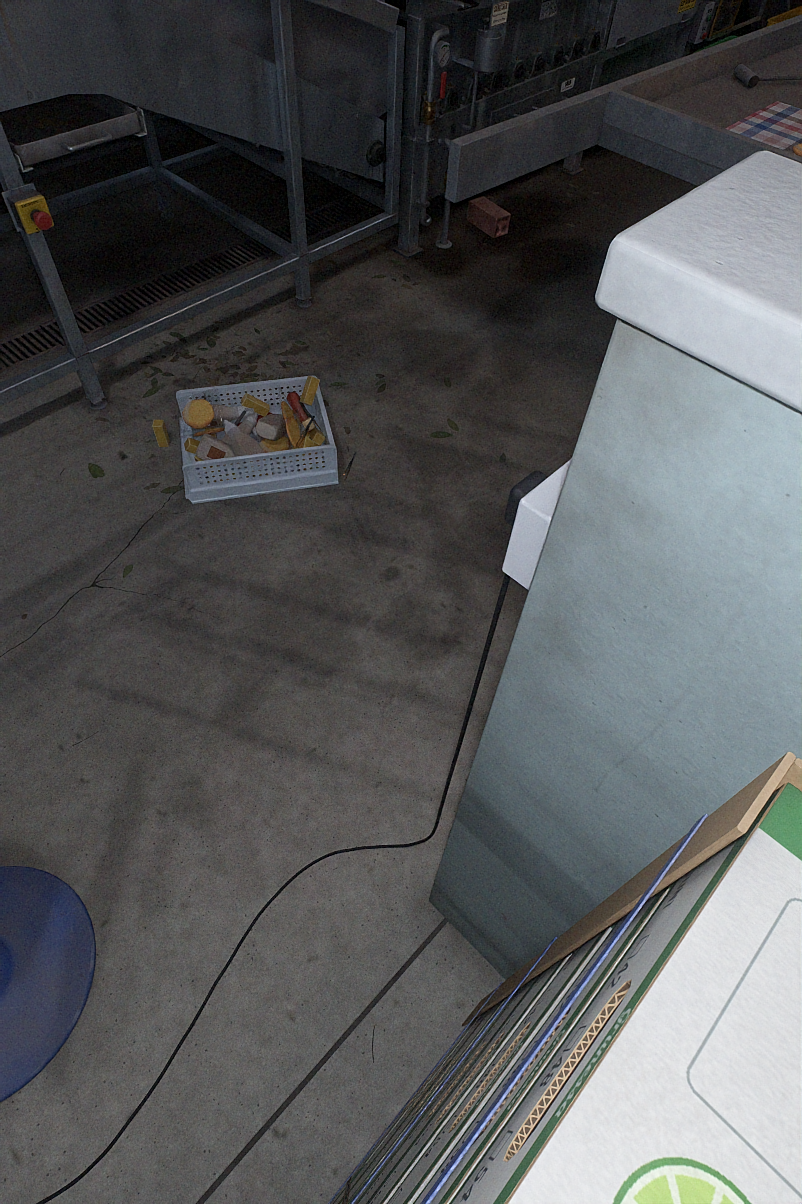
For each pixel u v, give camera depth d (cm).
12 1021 118.4
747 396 31.5
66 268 261.2
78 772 148.6
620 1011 28.3
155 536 187.5
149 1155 112.3
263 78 195.8
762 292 28.2
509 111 269.9
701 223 31.4
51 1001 120.8
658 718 50.0
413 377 232.4
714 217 31.8
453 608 177.9
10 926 126.6
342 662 167.2
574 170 325.5
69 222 280.6
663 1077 25.2
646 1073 25.2
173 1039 121.5
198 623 171.9
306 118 213.0
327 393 225.6
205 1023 123.1
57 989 121.9
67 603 173.6
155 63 173.6
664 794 55.2
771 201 33.0
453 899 121.9
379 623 174.2
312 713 159.0
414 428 217.6
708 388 32.6
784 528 34.0
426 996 127.0
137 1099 116.5
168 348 235.7
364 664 167.1
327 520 193.6
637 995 27.8
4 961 121.5
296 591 178.9
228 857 139.7
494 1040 61.3
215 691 161.2
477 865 100.7
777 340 28.0
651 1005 26.5
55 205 252.2
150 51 171.2
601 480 40.7
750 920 28.5
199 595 176.8
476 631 174.1
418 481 204.1
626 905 42.2
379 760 153.1
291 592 178.6
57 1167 111.0
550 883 84.1
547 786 69.3
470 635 173.4
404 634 172.7
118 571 180.1
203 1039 121.7
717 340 29.8
